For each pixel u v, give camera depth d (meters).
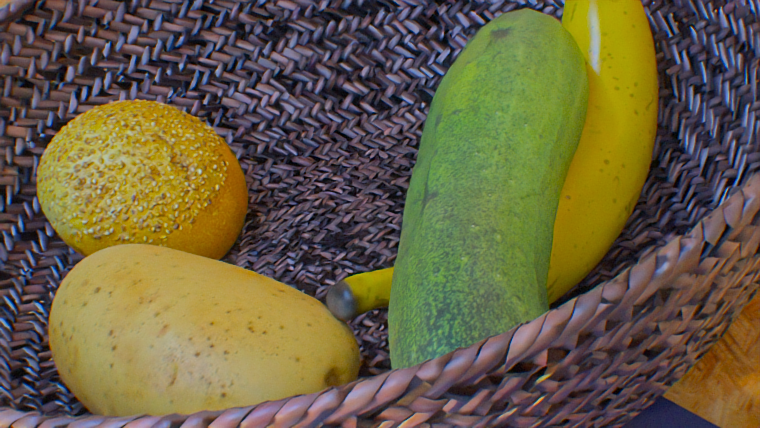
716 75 0.376
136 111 0.410
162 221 0.390
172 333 0.303
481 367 0.211
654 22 0.404
